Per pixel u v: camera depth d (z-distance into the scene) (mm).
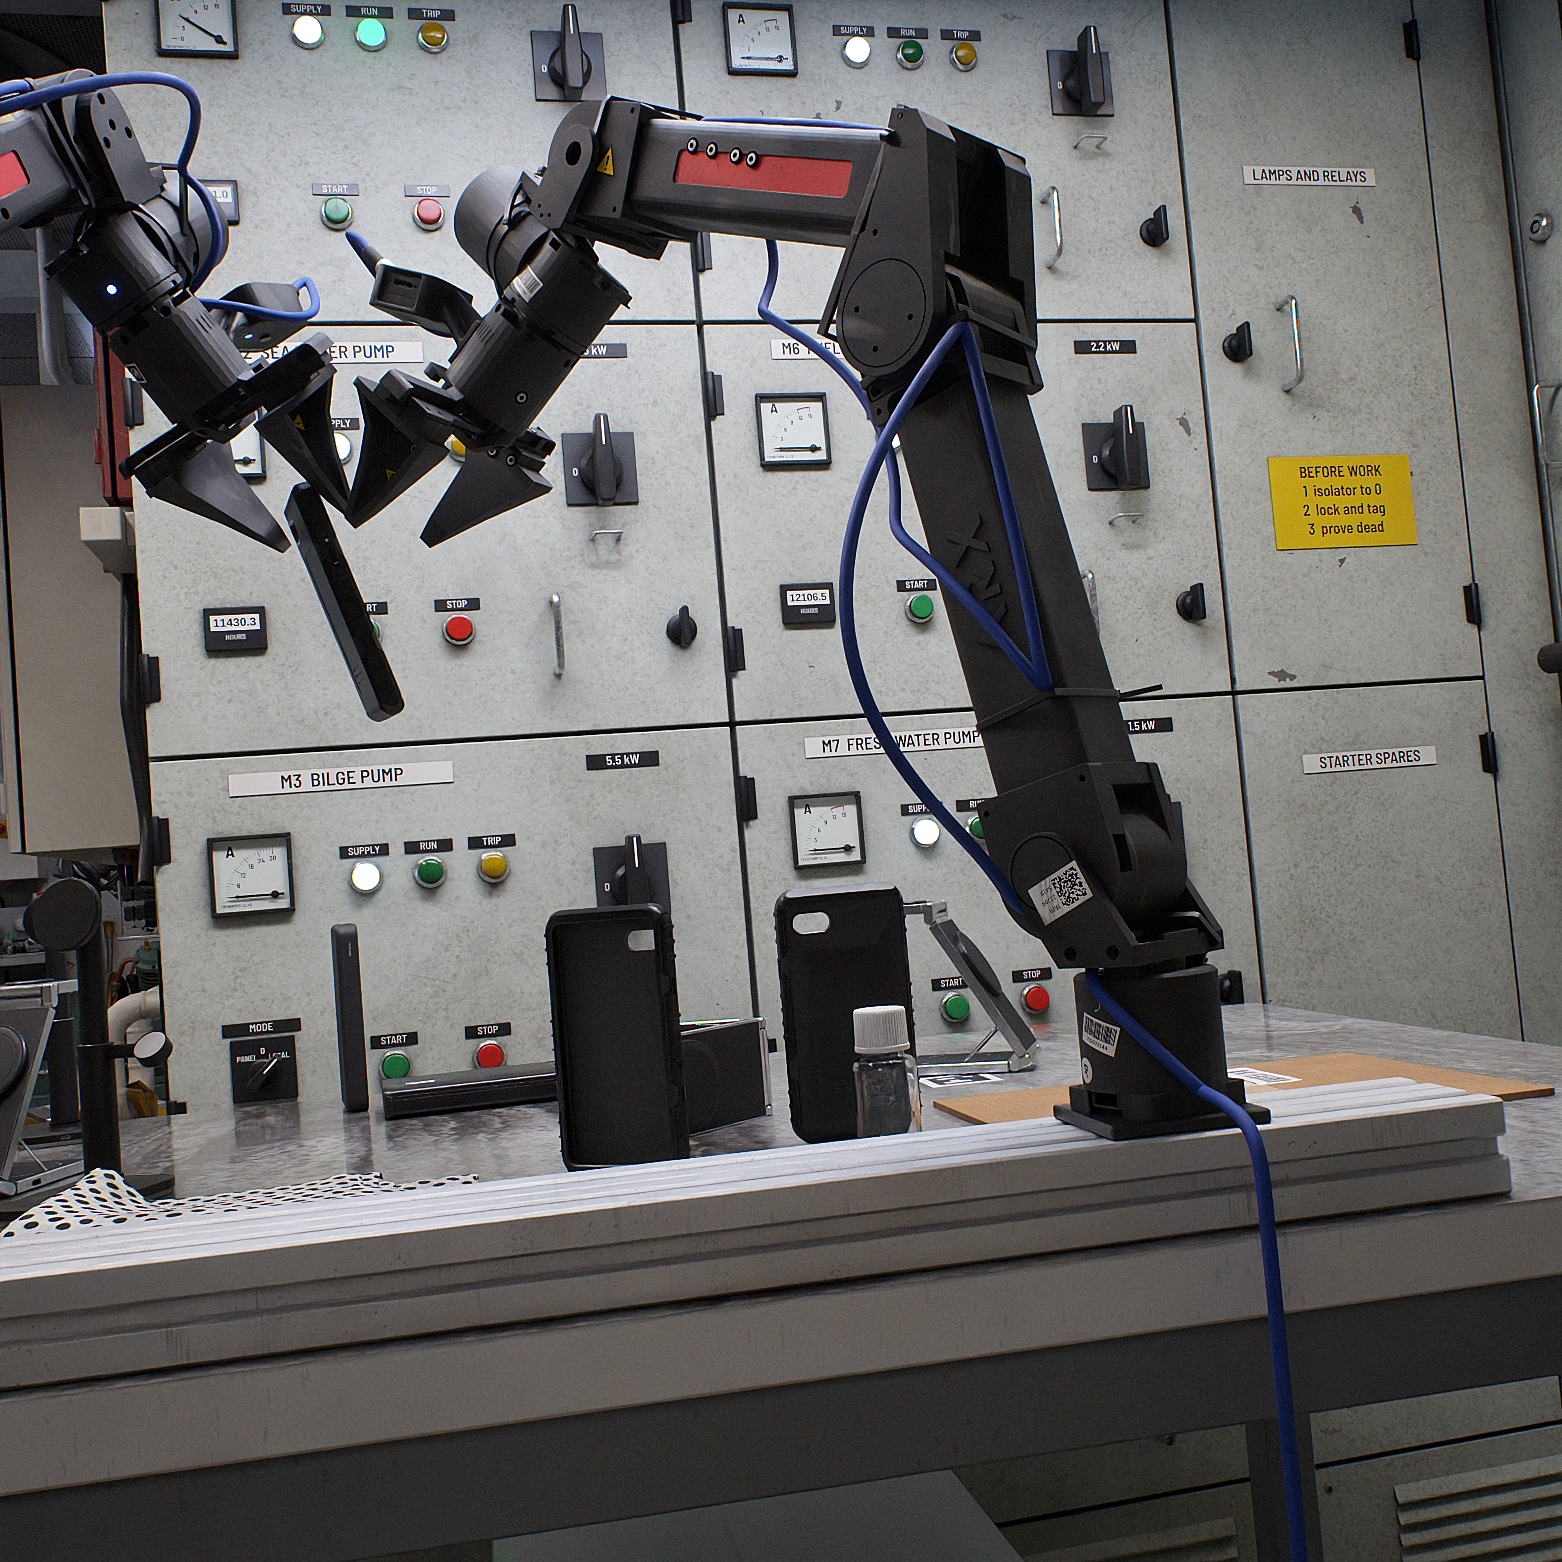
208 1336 583
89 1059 940
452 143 1555
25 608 2395
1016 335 748
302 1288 596
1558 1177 701
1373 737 1732
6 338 3521
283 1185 951
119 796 2405
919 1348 616
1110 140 1713
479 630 1527
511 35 1576
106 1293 578
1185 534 1699
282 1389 575
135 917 1855
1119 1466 1609
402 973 1489
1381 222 1780
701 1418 610
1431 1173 671
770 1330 607
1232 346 1714
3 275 3061
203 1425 569
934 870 1611
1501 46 1828
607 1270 610
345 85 1536
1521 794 1770
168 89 1499
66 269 895
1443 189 1804
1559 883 1772
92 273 894
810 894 948
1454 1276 657
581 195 881
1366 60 1791
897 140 725
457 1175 936
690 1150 873
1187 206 1733
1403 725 1741
